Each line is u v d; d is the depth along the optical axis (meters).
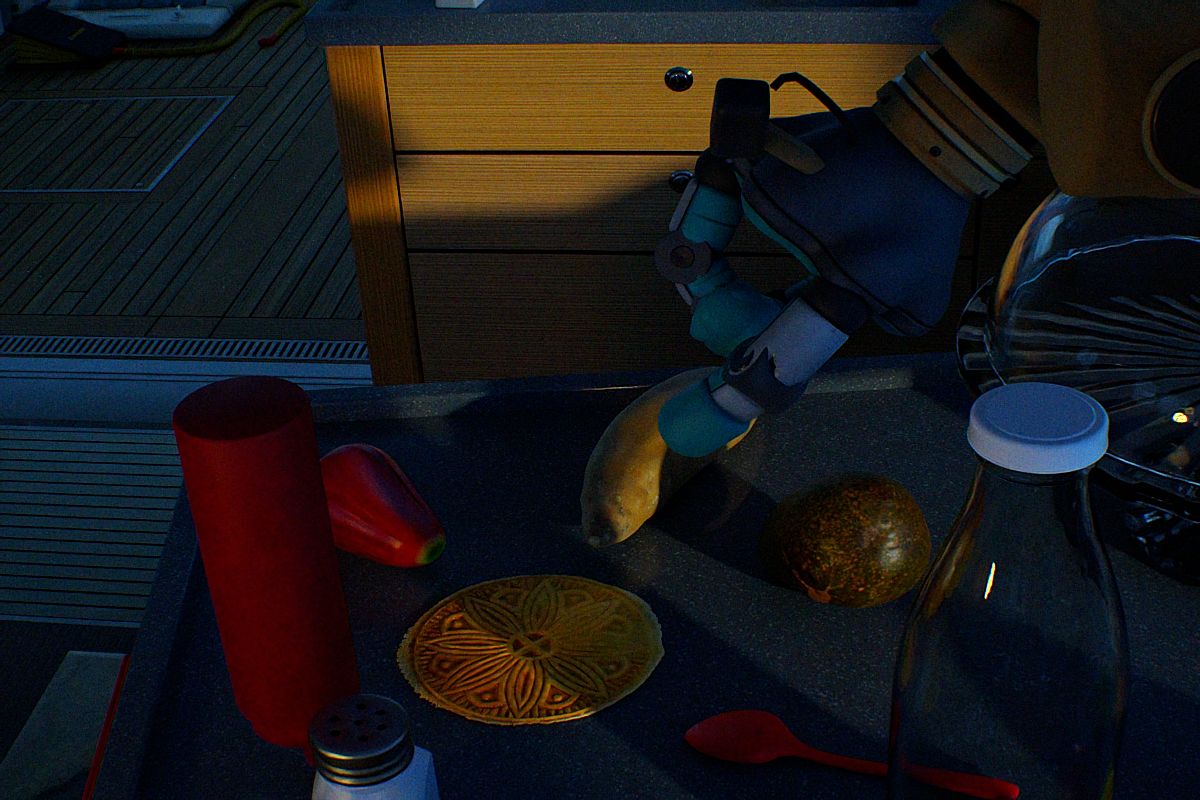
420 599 0.912
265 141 3.921
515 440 1.047
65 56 4.458
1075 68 0.531
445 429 1.062
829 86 1.745
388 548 0.913
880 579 0.840
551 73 1.775
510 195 1.859
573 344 1.953
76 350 3.079
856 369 1.073
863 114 0.654
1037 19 0.622
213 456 0.677
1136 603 0.878
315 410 1.070
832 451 1.019
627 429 0.962
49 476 2.710
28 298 3.274
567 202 1.855
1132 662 0.838
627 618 0.885
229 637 0.735
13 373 3.006
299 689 0.743
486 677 0.849
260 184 3.704
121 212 3.611
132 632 2.348
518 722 0.820
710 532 0.953
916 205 0.639
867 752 0.793
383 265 1.926
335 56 1.794
